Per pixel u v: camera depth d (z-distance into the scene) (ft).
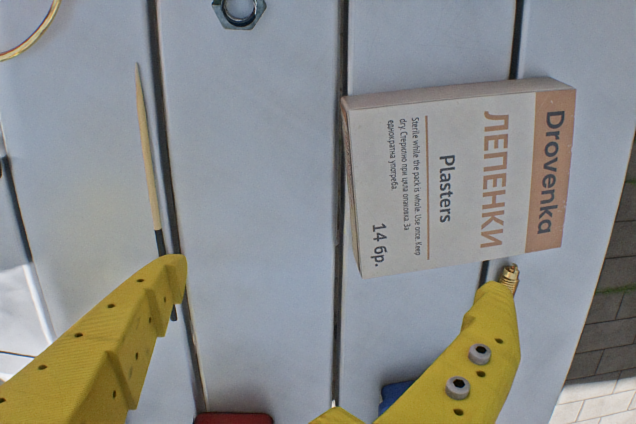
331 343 0.856
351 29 0.643
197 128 0.679
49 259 0.742
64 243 0.733
